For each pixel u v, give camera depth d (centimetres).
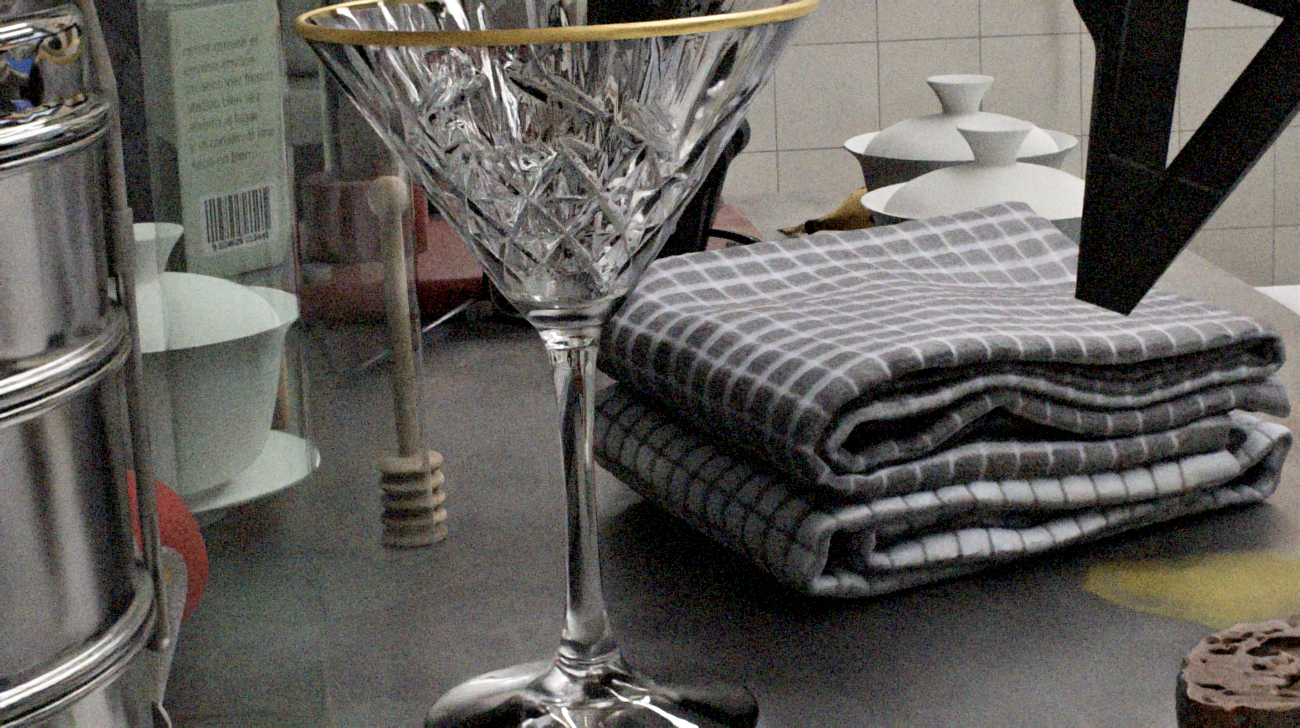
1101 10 44.0
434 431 85.0
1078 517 68.2
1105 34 43.5
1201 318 70.2
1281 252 355.7
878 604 65.4
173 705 60.0
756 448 65.9
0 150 37.3
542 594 67.4
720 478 68.4
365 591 68.3
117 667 41.3
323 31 50.5
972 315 68.6
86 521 40.8
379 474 79.9
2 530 38.6
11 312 38.4
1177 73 38.3
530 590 67.8
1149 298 73.5
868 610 65.0
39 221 38.9
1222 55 347.6
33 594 39.4
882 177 100.7
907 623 63.9
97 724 41.2
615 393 75.2
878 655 61.6
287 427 86.4
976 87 100.9
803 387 64.1
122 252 45.0
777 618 64.7
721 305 72.2
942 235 78.2
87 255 40.8
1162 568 67.2
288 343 99.6
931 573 66.5
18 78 38.2
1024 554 66.9
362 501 77.0
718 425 67.6
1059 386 66.9
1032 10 343.0
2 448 38.4
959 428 65.6
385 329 101.5
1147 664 60.1
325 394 90.9
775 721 57.6
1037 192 86.0
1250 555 67.9
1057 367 67.0
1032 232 79.0
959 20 342.2
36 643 39.5
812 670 60.8
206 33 110.6
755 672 60.9
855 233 77.8
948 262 76.8
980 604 65.1
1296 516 71.2
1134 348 67.5
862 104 343.6
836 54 341.5
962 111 101.6
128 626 42.1
